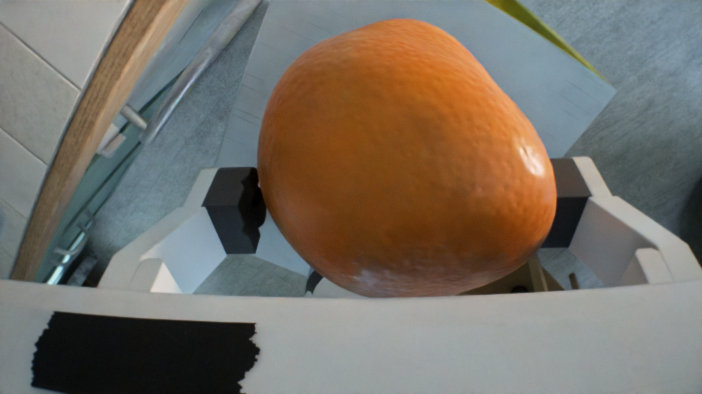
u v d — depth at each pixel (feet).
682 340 0.167
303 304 0.211
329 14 1.338
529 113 1.488
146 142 1.780
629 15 3.232
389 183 0.252
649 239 0.246
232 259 5.686
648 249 0.240
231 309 0.211
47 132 0.989
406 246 0.270
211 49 1.489
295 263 2.105
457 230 0.257
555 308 0.193
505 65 1.387
